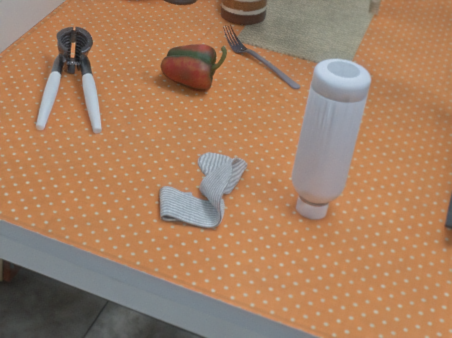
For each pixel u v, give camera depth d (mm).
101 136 1356
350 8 1806
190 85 1460
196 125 1402
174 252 1145
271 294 1093
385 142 1402
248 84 1523
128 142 1348
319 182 1176
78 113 1405
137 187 1255
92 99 1394
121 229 1175
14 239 1179
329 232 1203
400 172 1335
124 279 1128
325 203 1217
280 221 1215
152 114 1419
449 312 1090
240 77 1541
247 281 1109
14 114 1389
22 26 1599
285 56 1619
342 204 1258
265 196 1260
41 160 1292
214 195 1195
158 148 1340
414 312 1086
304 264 1144
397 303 1097
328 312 1074
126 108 1428
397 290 1116
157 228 1183
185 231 1182
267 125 1418
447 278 1143
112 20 1688
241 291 1094
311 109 1146
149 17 1711
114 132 1368
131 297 1151
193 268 1122
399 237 1205
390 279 1133
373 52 1659
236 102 1470
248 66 1577
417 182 1317
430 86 1566
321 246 1177
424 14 1818
